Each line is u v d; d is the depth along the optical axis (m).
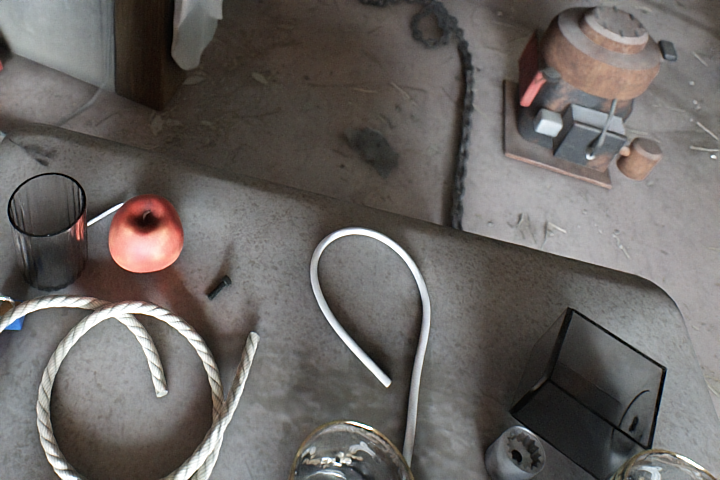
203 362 0.544
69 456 0.485
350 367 0.559
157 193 0.679
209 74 1.730
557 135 1.547
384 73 1.812
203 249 0.633
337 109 1.678
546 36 1.564
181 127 1.569
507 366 0.575
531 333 0.602
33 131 0.731
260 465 0.494
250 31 1.895
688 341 0.621
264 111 1.644
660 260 1.417
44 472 0.475
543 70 1.517
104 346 0.550
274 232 0.657
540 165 1.591
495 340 0.592
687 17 2.218
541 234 1.437
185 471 0.474
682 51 2.054
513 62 1.915
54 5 1.539
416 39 1.938
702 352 1.258
